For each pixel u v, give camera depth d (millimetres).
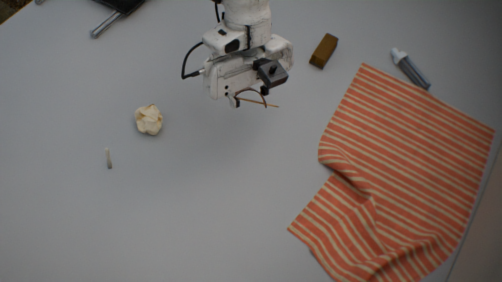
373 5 1531
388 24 1484
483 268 842
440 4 1555
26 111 1252
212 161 1190
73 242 1060
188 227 1092
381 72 1369
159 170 1171
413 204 1135
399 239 1083
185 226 1093
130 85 1311
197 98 1294
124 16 1456
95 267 1030
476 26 1505
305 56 1392
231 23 966
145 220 1097
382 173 1182
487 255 862
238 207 1124
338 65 1378
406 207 1130
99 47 1383
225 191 1146
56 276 1013
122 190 1137
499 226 890
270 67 960
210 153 1202
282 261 1052
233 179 1164
